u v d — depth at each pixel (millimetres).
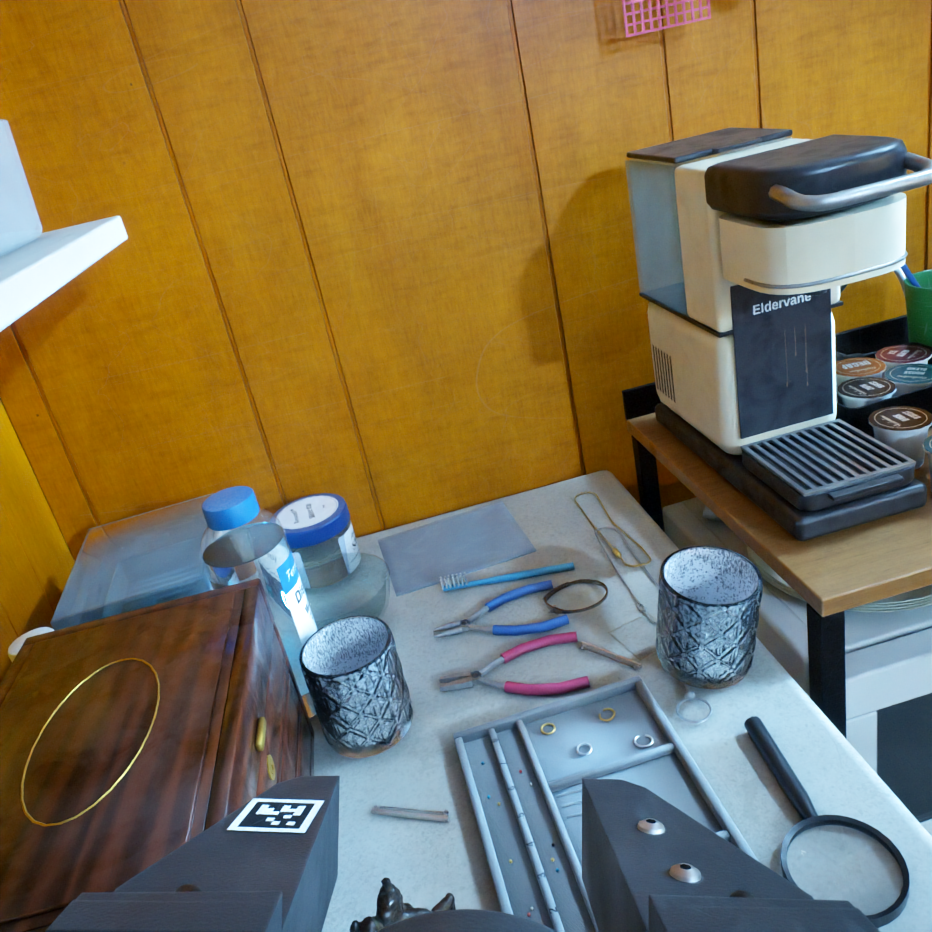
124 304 819
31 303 389
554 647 691
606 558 795
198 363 853
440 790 577
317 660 646
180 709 465
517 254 871
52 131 754
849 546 635
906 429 693
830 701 626
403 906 424
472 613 759
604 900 177
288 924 144
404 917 419
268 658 553
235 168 792
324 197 816
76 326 819
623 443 976
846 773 521
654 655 657
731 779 535
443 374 905
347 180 814
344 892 518
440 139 816
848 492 628
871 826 475
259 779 461
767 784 525
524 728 599
